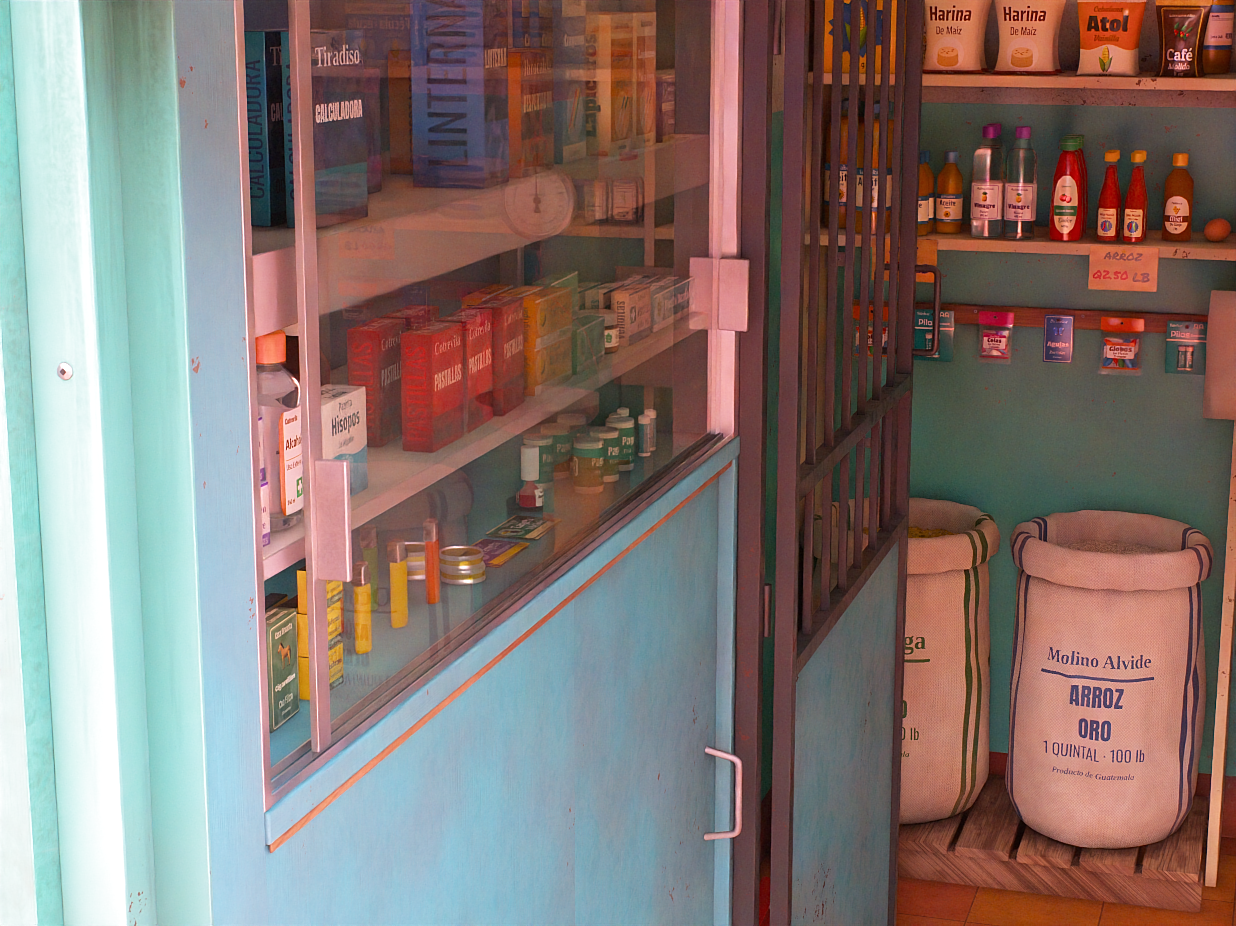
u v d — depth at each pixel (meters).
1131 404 4.579
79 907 1.275
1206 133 4.419
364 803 1.714
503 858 2.040
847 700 3.340
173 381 1.299
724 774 2.872
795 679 2.906
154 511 1.321
